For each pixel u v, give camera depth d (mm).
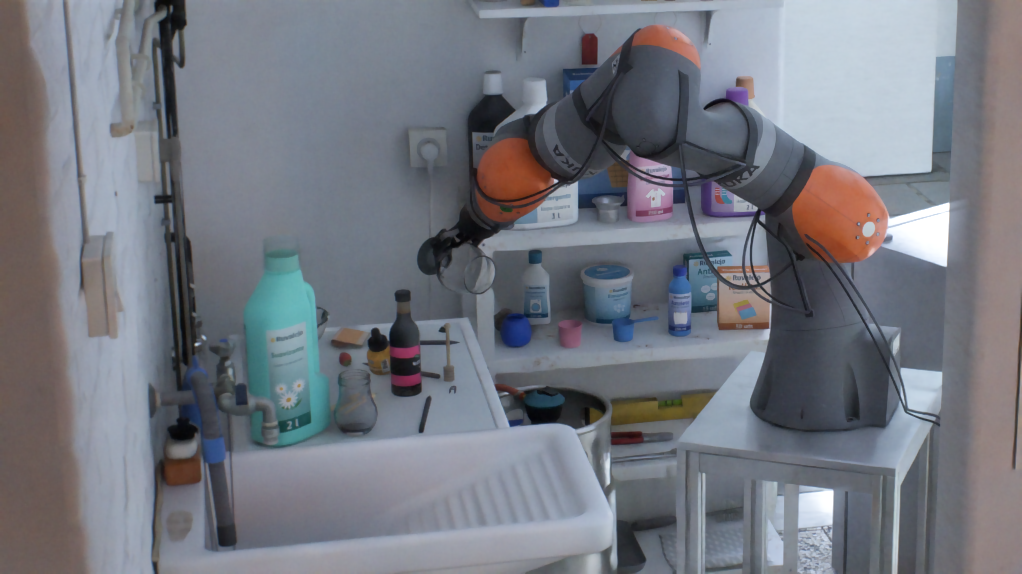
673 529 4997
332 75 4536
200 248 4573
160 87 4452
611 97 3238
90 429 2016
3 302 1737
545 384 4488
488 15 4357
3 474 1778
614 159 3263
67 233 1824
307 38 4499
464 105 4631
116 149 2788
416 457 3366
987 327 1977
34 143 1706
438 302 4746
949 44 8563
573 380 4886
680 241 4852
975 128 1936
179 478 3179
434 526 3275
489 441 3392
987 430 2010
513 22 4605
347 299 4690
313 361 3430
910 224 4734
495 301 4781
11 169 1707
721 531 4985
